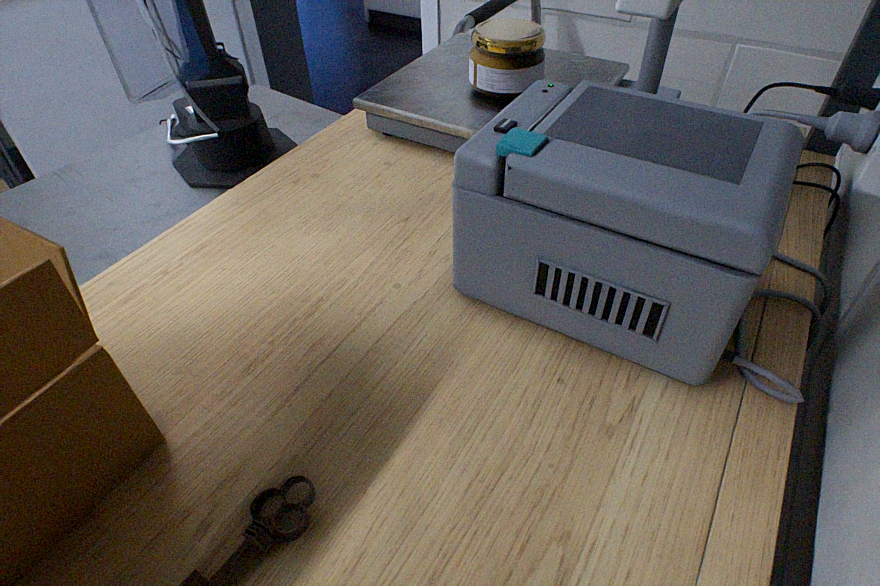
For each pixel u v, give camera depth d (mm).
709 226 374
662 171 411
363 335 525
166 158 1013
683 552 376
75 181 961
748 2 1277
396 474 421
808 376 612
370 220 659
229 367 500
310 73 3251
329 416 460
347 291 570
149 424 425
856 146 524
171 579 369
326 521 396
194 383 487
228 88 910
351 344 517
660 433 443
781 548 482
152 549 383
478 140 466
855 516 366
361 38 3662
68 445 368
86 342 354
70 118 1768
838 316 582
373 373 492
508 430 447
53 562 378
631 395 470
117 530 393
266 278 587
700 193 389
